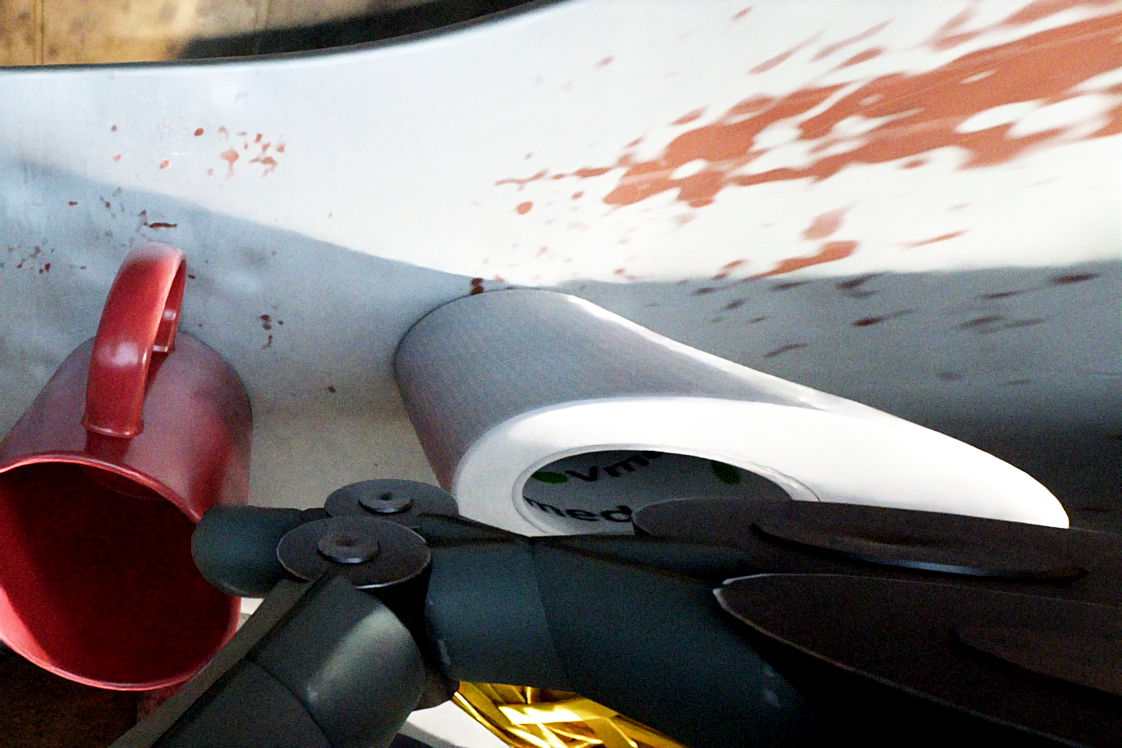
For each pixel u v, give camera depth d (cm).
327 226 19.0
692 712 6.6
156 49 83.6
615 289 17.8
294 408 21.9
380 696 6.6
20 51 89.6
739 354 17.9
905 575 6.9
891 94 16.0
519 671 7.2
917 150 16.3
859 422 11.9
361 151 17.8
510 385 13.8
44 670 23.2
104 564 22.1
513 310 16.6
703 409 12.1
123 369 14.3
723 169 16.6
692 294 17.6
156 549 22.5
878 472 12.1
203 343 21.8
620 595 6.8
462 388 14.8
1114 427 17.8
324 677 6.4
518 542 7.5
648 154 16.6
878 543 7.2
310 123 17.9
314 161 18.3
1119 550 7.1
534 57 16.3
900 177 16.4
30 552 21.1
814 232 16.9
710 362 13.5
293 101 17.8
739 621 6.3
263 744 5.8
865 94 16.0
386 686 6.7
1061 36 15.7
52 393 18.8
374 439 21.4
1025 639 6.2
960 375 17.7
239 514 9.8
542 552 7.3
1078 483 18.3
